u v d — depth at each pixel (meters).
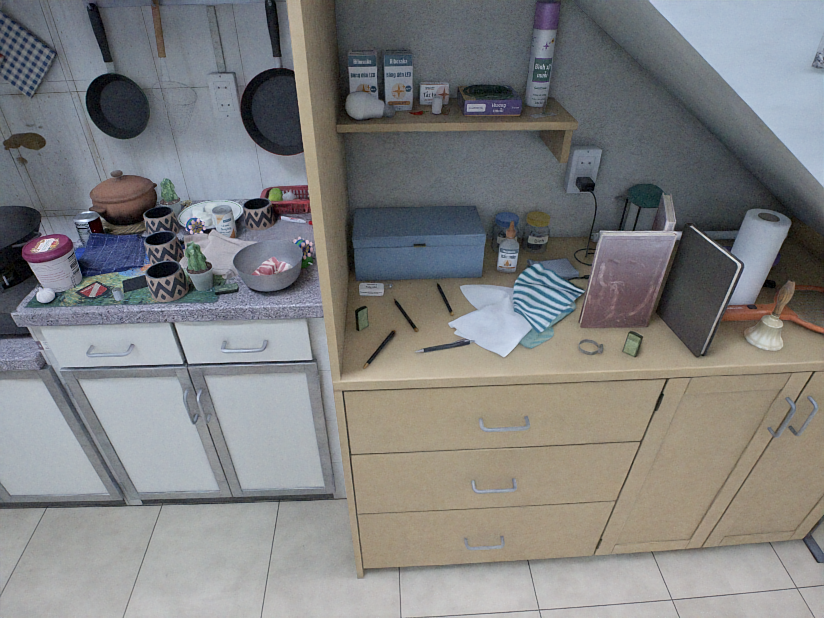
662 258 1.087
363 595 1.516
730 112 0.930
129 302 1.257
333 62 1.092
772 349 1.129
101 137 1.586
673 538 1.533
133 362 1.341
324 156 0.882
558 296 1.266
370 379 1.063
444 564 1.592
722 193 1.486
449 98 1.285
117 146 1.606
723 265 1.006
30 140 1.576
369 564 1.511
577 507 1.389
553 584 1.540
